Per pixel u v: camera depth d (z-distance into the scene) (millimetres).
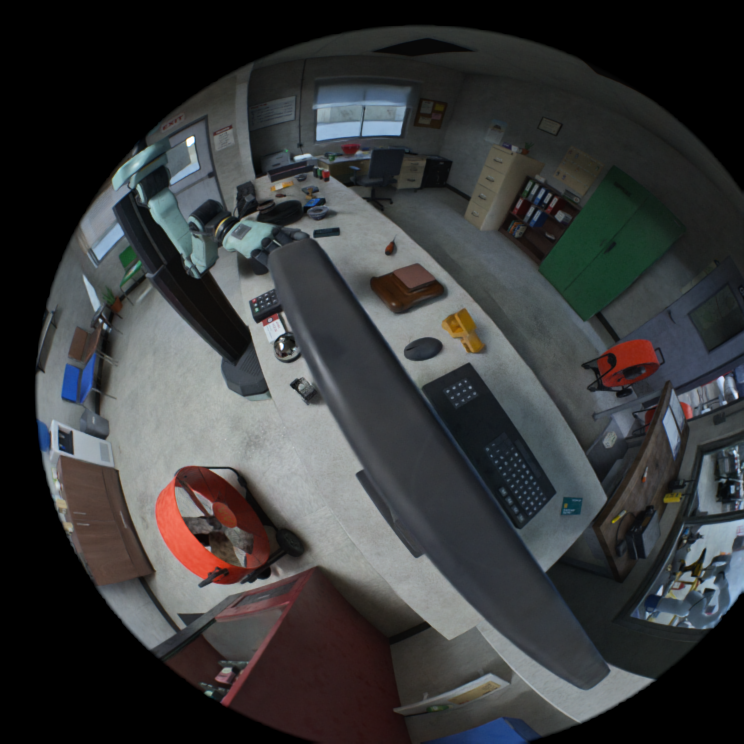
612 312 2240
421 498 84
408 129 1941
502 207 2303
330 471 462
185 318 711
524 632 63
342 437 493
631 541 585
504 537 83
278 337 499
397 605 1093
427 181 2881
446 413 532
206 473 917
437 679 460
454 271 2185
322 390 96
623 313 2102
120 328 1204
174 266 495
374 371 99
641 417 2061
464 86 1061
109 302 969
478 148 2093
